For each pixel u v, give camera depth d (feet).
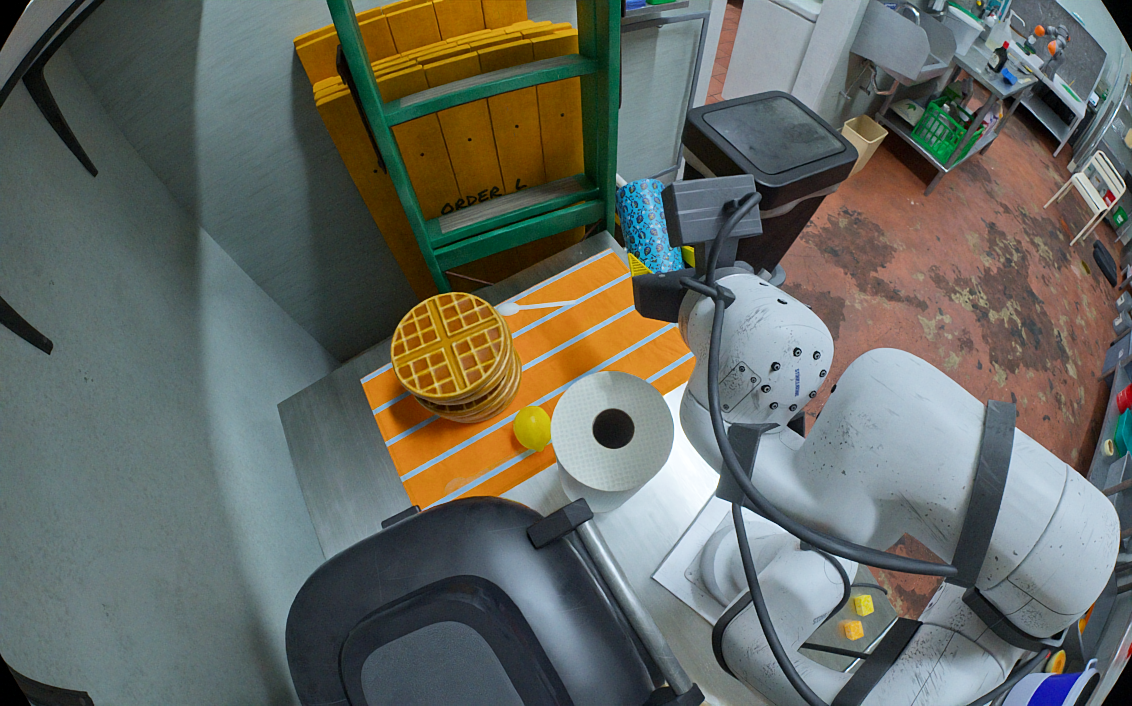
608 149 2.400
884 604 1.775
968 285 6.033
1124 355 4.344
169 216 2.281
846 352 5.533
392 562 1.170
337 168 3.186
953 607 0.553
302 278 3.850
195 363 2.061
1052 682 1.838
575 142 2.821
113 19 1.185
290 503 2.404
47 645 0.415
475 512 1.279
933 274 6.136
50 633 0.458
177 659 0.934
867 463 0.589
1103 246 6.470
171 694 0.799
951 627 0.521
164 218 2.203
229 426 2.151
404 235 2.958
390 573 1.150
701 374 0.881
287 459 2.671
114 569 0.892
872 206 6.832
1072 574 0.296
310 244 3.611
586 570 1.255
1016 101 6.136
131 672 0.699
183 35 1.643
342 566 1.191
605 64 1.930
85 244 1.310
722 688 1.679
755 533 1.749
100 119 1.524
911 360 0.603
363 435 2.307
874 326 5.706
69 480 0.860
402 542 1.217
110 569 0.873
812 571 1.088
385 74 2.029
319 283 4.032
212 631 1.195
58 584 0.605
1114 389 4.103
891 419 0.568
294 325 4.127
